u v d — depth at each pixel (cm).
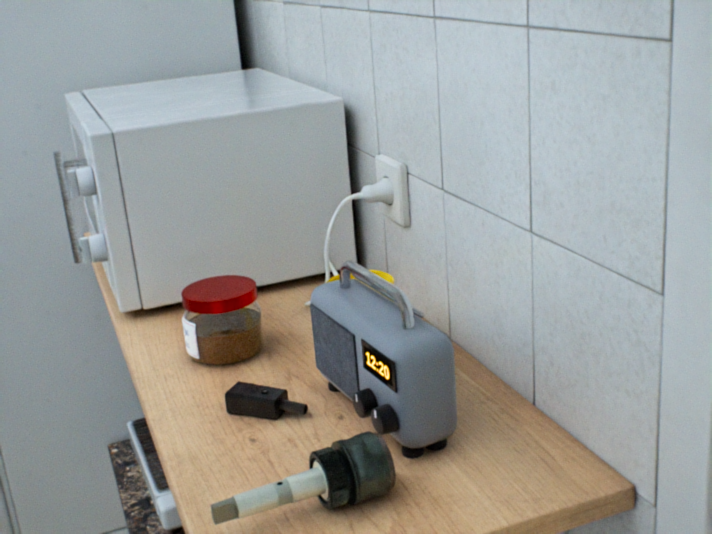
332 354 97.5
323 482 80.0
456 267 109.4
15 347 178.8
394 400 86.3
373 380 89.6
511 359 100.4
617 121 74.4
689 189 66.4
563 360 89.8
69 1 164.6
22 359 180.0
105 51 169.2
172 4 171.1
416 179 115.7
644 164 72.2
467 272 106.7
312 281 138.0
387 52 116.8
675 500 75.3
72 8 165.1
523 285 94.6
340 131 131.4
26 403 182.7
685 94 64.9
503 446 89.6
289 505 83.0
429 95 107.4
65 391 184.9
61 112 169.5
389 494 83.4
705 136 63.8
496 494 82.0
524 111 87.8
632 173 73.9
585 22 75.9
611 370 82.2
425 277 119.1
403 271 126.1
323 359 100.3
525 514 78.9
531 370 96.5
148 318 129.0
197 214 127.3
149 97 145.3
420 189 115.1
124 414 190.9
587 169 79.7
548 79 82.8
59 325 180.7
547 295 90.4
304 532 79.0
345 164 133.1
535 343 94.5
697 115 64.2
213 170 126.3
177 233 127.1
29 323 178.4
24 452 185.5
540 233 89.3
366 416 89.9
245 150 127.2
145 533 158.7
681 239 68.3
